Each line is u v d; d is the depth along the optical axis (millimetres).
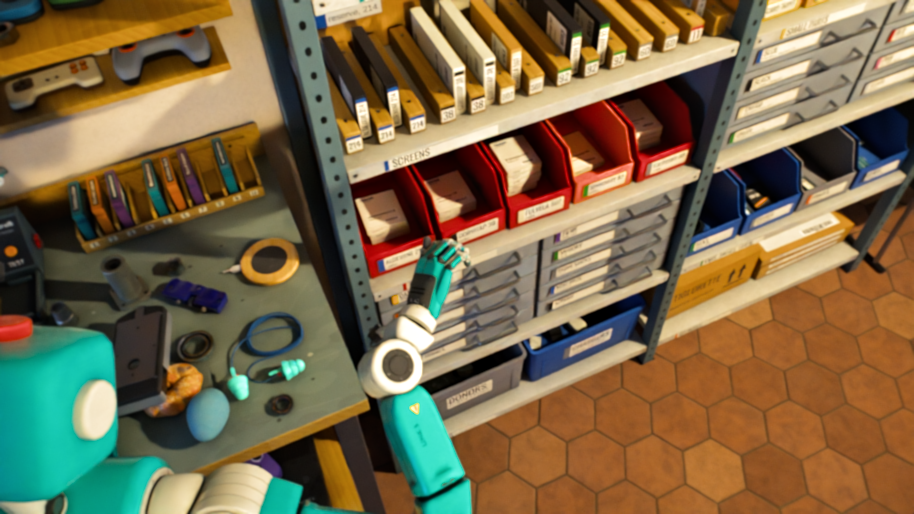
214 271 1312
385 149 1180
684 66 1318
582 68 1269
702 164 1575
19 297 1262
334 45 1207
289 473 1783
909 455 2014
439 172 1591
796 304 2329
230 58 1354
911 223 2528
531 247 1552
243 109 1441
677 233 1765
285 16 920
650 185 1560
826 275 2397
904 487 1959
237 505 701
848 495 1948
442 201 1500
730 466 2004
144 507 700
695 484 1975
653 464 2012
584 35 1287
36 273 1280
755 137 1624
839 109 1698
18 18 947
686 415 2100
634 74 1285
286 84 1382
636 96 1699
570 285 1730
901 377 2162
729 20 1399
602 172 1581
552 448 2046
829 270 2410
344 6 946
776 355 2216
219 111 1422
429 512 766
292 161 1584
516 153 1522
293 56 982
